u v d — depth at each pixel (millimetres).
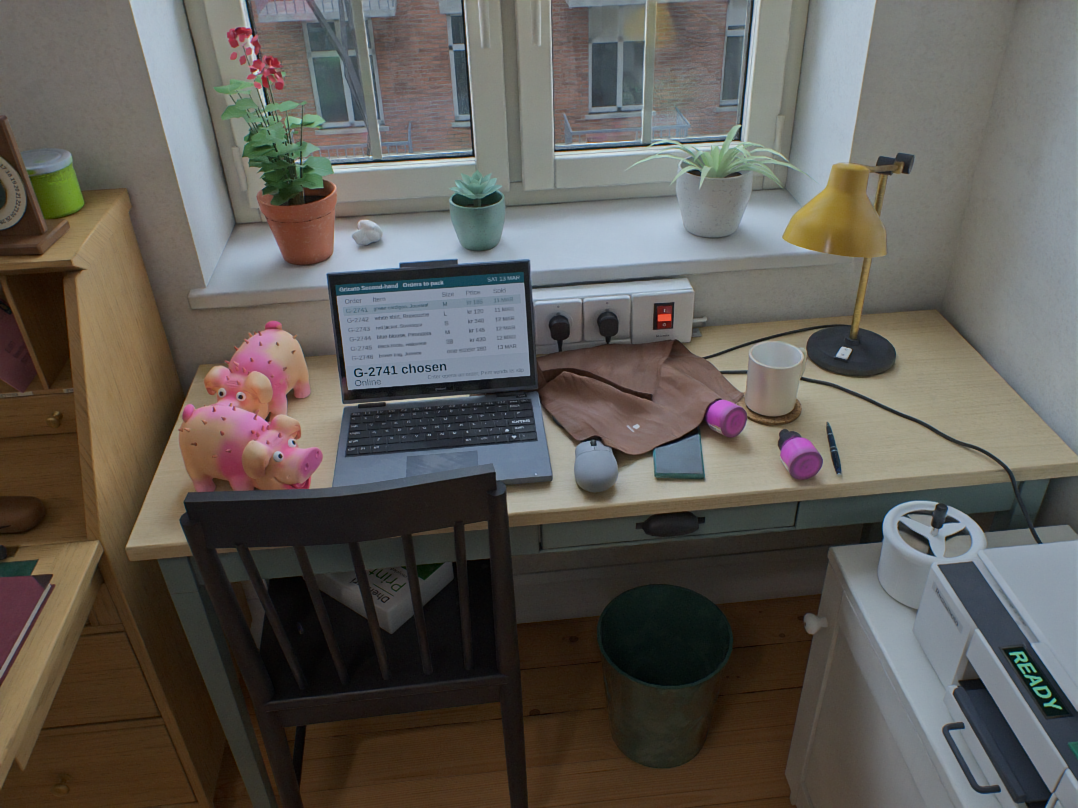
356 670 1389
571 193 1794
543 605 2028
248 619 1920
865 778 1279
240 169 1669
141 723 1448
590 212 1763
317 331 1604
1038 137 1385
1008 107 1455
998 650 994
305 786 1731
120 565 1287
